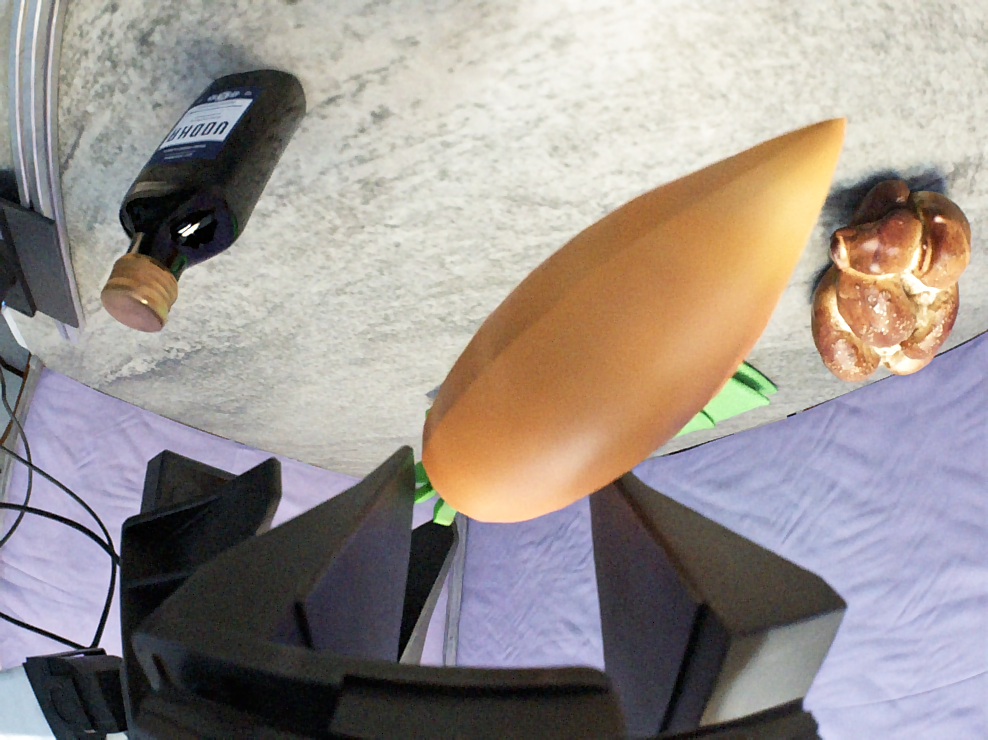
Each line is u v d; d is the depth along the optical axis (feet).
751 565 0.198
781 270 0.195
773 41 0.516
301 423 2.199
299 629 0.182
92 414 2.136
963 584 0.831
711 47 0.560
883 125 0.572
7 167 0.699
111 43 0.513
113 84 0.599
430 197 0.920
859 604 1.175
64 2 0.370
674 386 0.222
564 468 0.268
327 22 0.574
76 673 0.433
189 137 0.543
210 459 2.535
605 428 0.243
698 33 0.543
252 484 0.385
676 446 2.103
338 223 0.996
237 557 0.210
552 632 2.364
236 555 0.212
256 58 0.620
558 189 0.877
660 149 0.760
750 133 0.688
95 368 1.881
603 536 0.342
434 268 1.122
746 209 0.185
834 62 0.507
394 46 0.621
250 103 0.586
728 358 0.218
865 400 1.438
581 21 0.564
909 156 0.604
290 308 1.312
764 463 1.768
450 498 0.344
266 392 1.894
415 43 0.617
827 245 0.886
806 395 1.558
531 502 0.301
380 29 0.592
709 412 1.554
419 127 0.768
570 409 0.243
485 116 0.741
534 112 0.726
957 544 0.919
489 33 0.597
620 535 0.300
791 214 0.180
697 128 0.705
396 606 0.328
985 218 0.633
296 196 0.922
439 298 1.229
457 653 2.926
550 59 0.631
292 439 2.454
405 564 0.360
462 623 3.012
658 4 0.515
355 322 1.359
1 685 0.355
